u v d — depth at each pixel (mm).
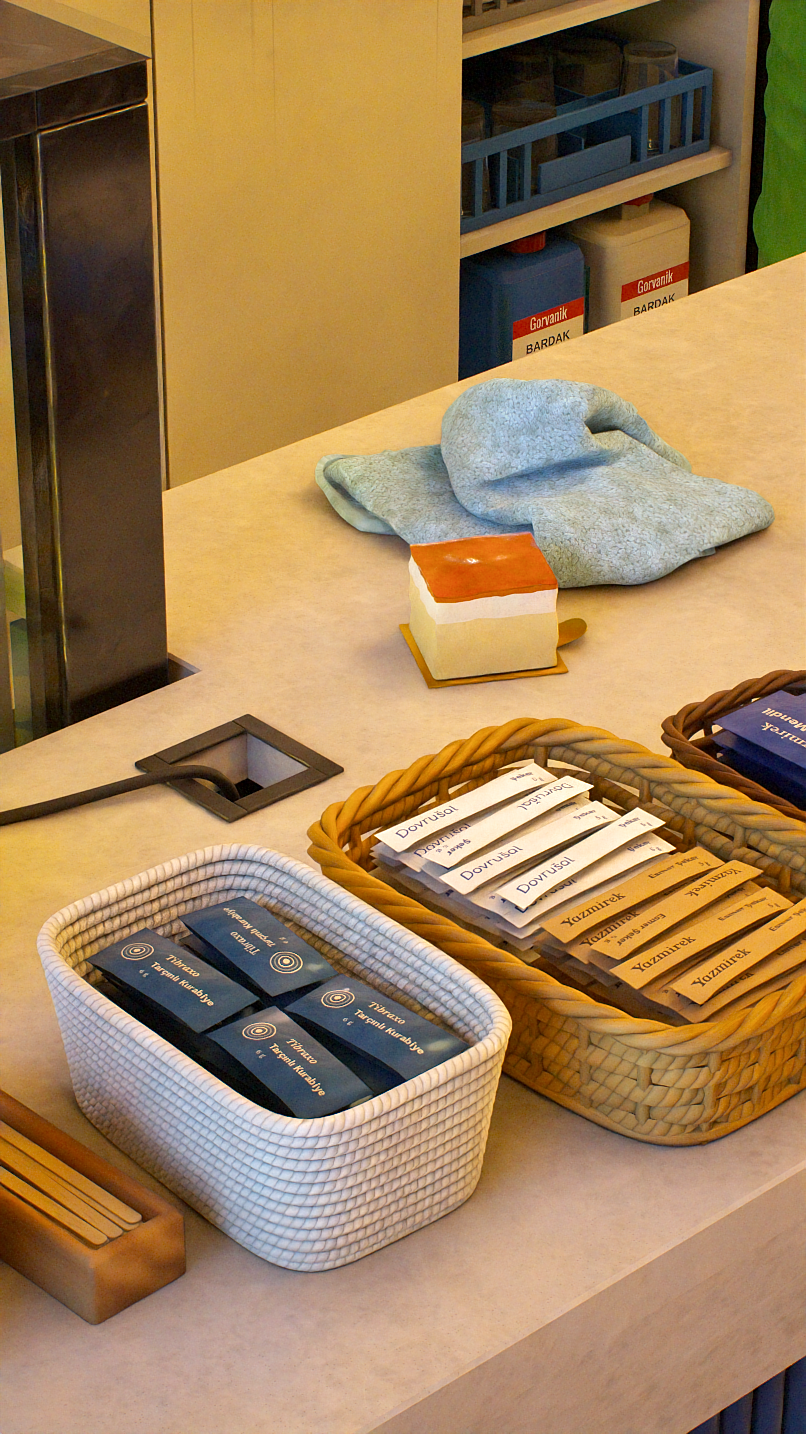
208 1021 1434
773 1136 1483
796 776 1660
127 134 1686
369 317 3564
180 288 3369
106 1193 1403
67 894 1650
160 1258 1385
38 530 1768
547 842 1570
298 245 3456
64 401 1722
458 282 3635
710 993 1468
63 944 1478
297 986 1456
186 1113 1401
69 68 1662
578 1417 1419
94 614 1791
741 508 1963
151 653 1830
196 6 3251
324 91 3403
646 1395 1448
